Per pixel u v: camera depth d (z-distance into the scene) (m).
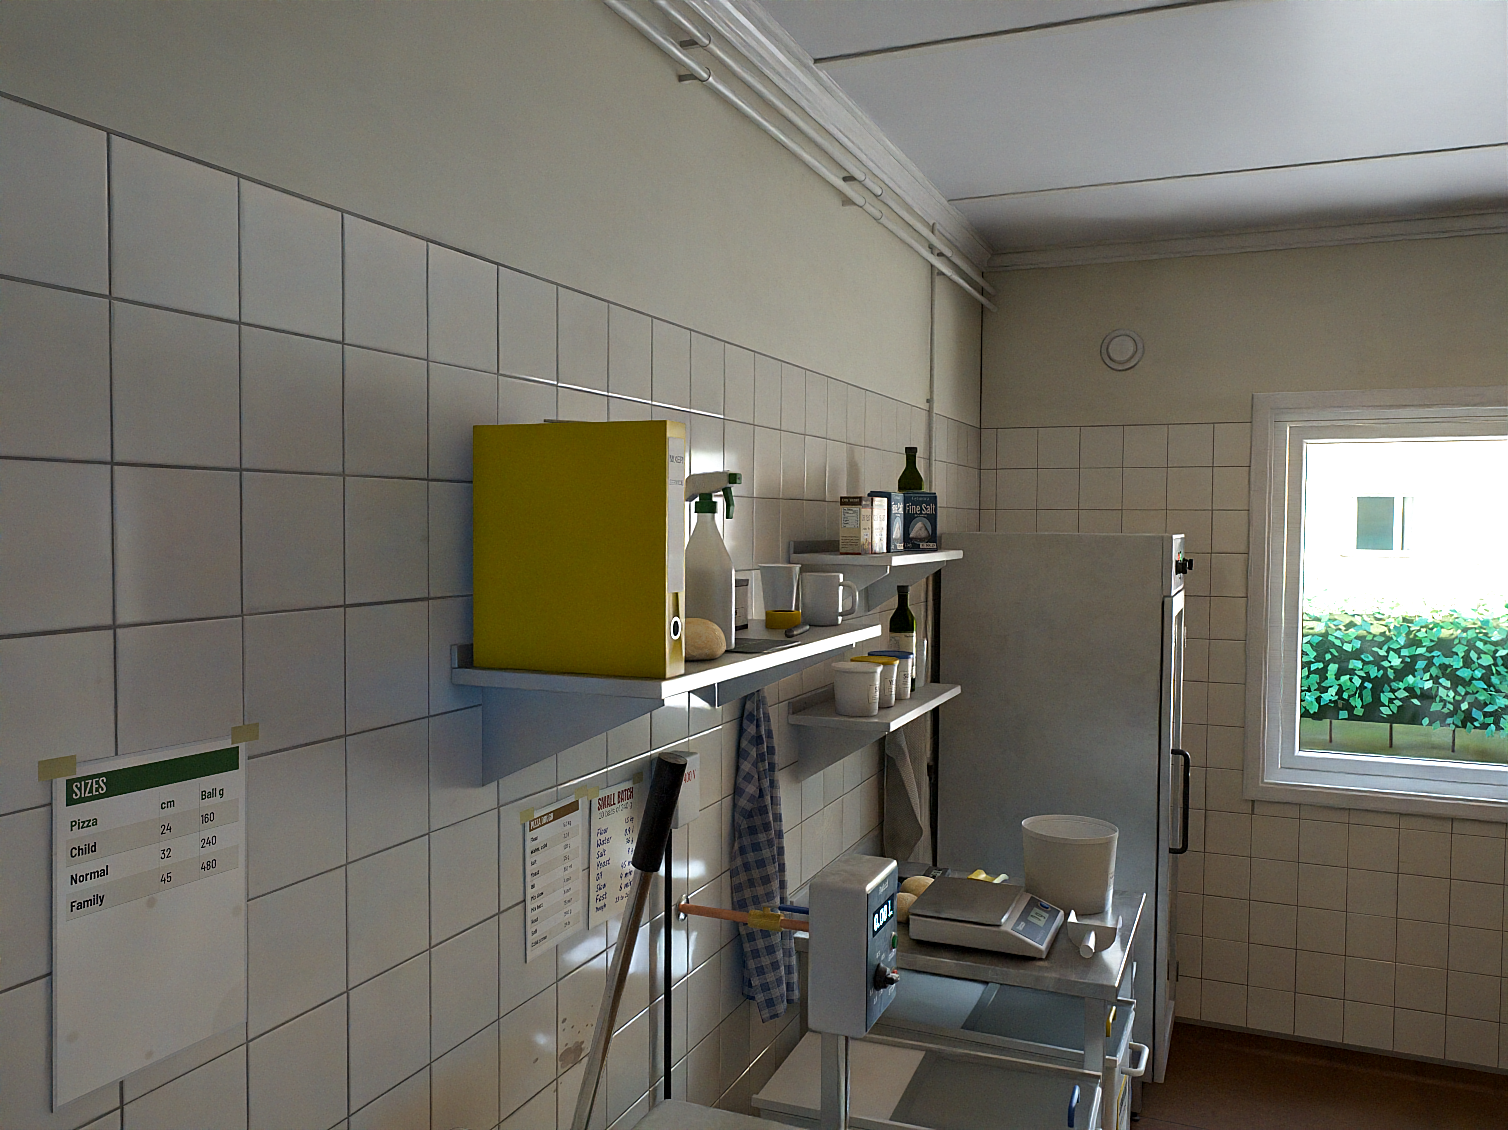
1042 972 2.473
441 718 1.536
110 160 1.080
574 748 1.838
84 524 1.064
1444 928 3.893
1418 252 3.859
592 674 1.490
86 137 1.057
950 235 3.917
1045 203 3.716
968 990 2.969
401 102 1.445
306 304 1.304
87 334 1.062
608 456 1.471
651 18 2.022
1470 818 3.841
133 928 1.116
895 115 2.921
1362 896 3.985
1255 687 4.077
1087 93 2.762
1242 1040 4.149
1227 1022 4.167
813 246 2.769
